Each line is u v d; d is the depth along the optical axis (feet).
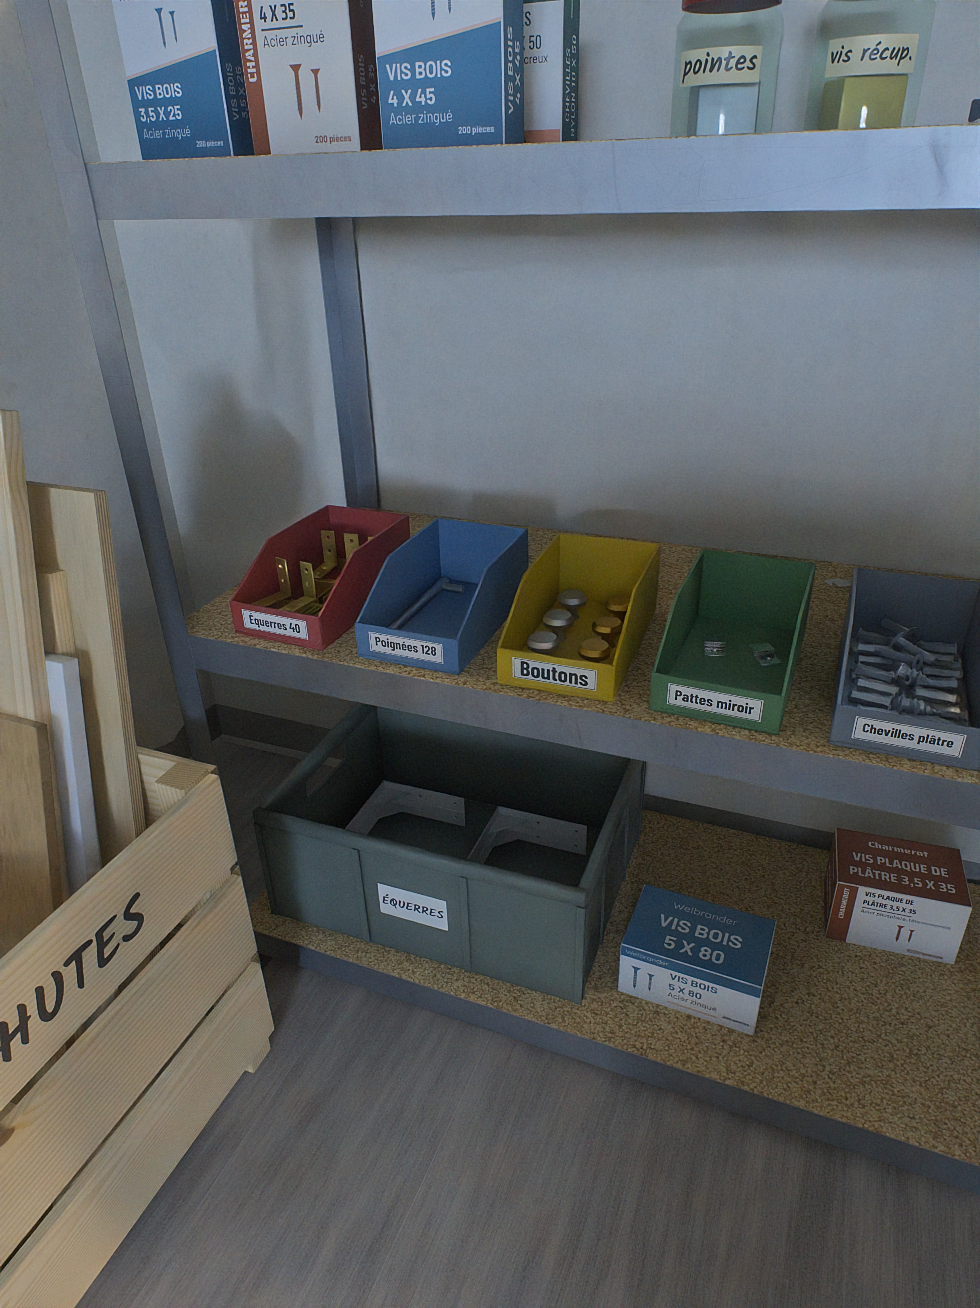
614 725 2.370
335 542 3.263
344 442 3.728
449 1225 2.708
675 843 3.885
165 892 2.492
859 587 2.591
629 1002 3.146
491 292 3.297
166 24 2.156
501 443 3.566
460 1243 2.661
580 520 3.589
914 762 2.131
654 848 3.860
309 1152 2.924
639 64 2.781
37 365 3.547
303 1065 3.213
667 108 2.807
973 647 2.390
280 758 4.935
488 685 2.509
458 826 3.986
